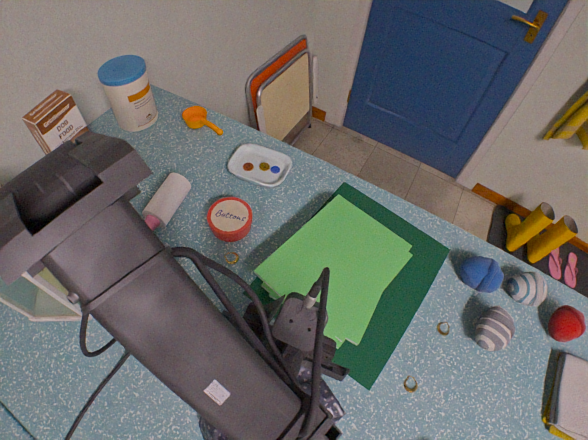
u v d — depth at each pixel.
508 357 0.544
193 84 1.096
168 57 0.929
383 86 1.790
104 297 0.149
